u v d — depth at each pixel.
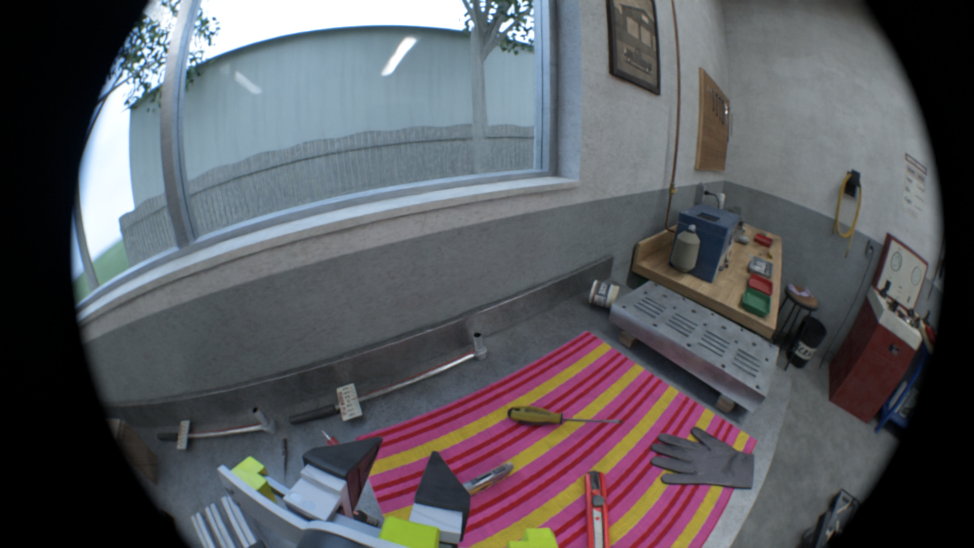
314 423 0.380
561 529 0.244
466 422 0.442
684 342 0.501
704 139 1.208
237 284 0.312
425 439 0.399
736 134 1.620
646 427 0.401
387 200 0.518
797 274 1.370
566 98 0.666
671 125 0.956
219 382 0.298
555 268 0.785
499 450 0.388
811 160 1.071
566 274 0.798
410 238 0.501
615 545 0.201
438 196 0.530
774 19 0.790
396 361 0.539
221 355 0.301
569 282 0.803
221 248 0.296
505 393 0.510
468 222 0.565
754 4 0.863
